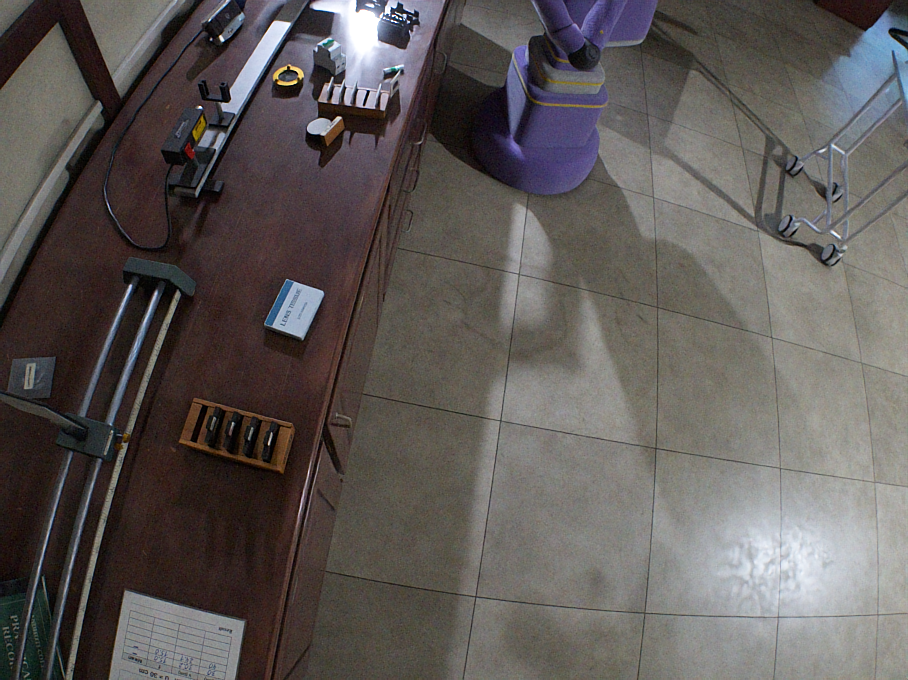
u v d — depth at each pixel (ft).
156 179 3.303
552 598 5.374
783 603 5.702
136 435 2.679
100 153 3.314
